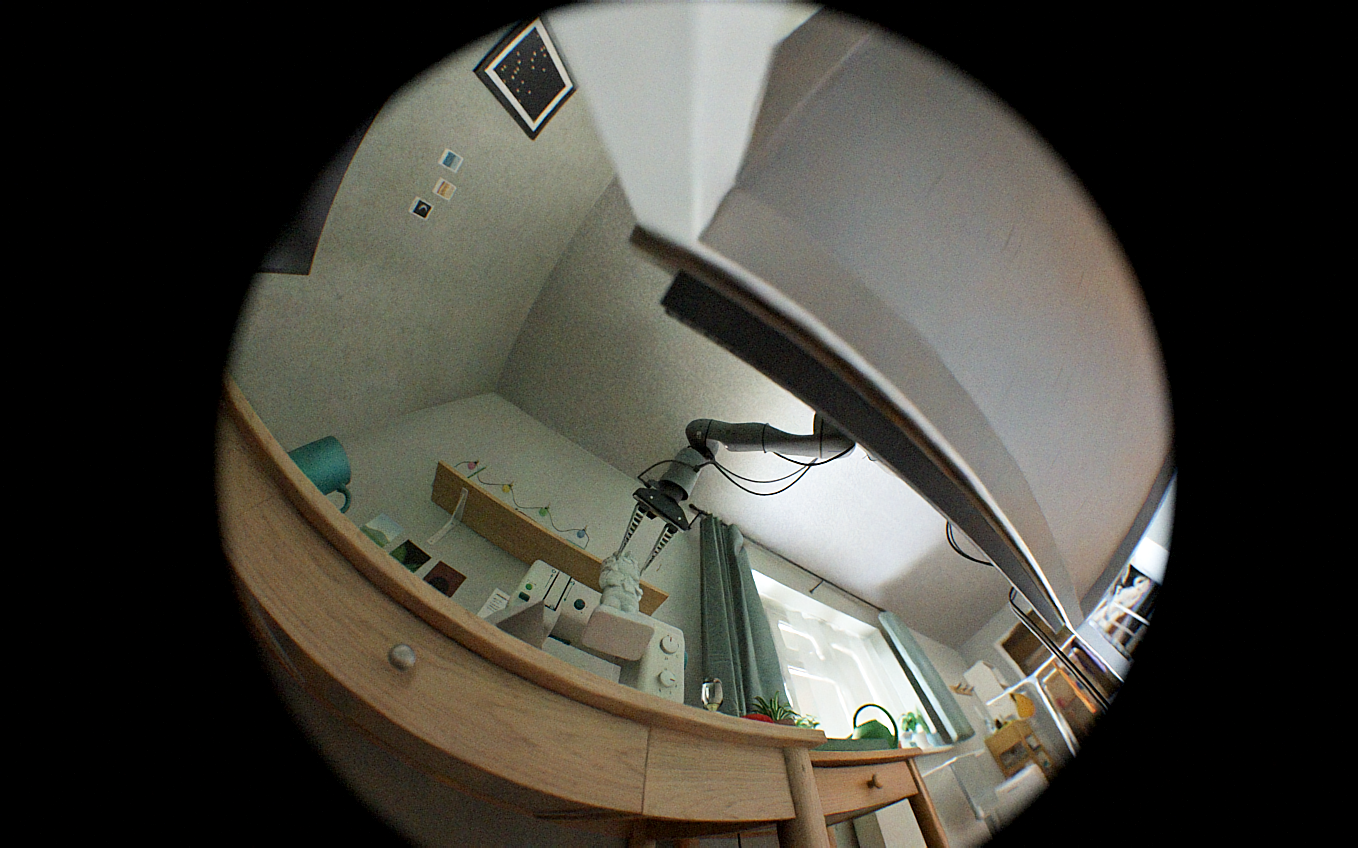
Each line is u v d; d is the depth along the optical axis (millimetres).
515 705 207
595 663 754
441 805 239
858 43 77
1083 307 174
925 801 350
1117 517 304
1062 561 261
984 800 462
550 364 1657
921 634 2702
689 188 93
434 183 497
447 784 268
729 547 1525
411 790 226
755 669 875
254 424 142
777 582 1889
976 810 417
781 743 307
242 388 255
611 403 1753
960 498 249
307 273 251
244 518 108
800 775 271
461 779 241
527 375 1675
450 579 671
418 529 709
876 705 654
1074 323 183
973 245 171
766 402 1761
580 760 195
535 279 1379
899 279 189
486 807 288
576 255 1432
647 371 1689
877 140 143
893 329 164
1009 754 1198
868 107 130
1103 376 202
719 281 195
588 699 251
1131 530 323
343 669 121
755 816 206
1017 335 198
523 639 308
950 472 251
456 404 1336
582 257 1438
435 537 726
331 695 180
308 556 155
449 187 553
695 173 81
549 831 308
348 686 115
